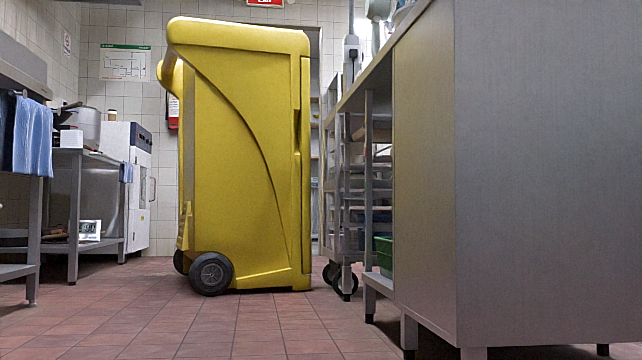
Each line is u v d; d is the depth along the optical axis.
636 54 1.032
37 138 1.985
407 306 1.252
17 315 1.937
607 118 1.014
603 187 1.004
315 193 7.304
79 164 2.743
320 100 4.731
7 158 1.858
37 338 1.595
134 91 4.486
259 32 2.533
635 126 1.022
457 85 0.975
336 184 2.400
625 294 0.997
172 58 2.757
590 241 0.994
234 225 2.471
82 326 1.763
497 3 0.997
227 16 4.637
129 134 3.854
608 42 1.025
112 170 3.821
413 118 1.228
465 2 0.987
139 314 1.972
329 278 2.750
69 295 2.394
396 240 1.357
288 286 2.580
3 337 1.604
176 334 1.659
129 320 1.864
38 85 2.048
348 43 2.300
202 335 1.649
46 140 2.071
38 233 2.125
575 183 0.997
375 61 1.600
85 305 2.148
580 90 1.010
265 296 2.406
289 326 1.786
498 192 0.974
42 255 3.629
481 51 0.986
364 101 2.118
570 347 1.535
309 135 2.604
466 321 0.950
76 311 2.021
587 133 1.006
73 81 4.312
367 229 1.875
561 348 1.523
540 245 0.979
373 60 1.628
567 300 0.980
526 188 0.982
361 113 2.379
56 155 2.798
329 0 4.777
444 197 1.021
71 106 2.869
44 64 3.700
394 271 1.370
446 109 1.018
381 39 4.824
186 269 3.058
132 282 2.836
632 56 1.030
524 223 0.977
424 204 1.139
